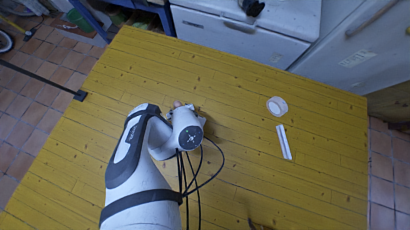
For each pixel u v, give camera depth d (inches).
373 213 45.50
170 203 7.32
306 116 27.05
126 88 28.61
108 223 5.87
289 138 25.71
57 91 59.08
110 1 38.78
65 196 22.35
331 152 24.93
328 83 37.53
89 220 21.36
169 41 32.40
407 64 24.73
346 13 23.59
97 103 27.56
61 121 26.34
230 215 21.86
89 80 29.16
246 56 39.58
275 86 29.01
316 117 27.00
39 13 65.97
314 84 29.27
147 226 5.63
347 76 32.86
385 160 51.03
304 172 23.88
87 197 22.38
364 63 28.04
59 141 25.15
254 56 38.41
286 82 29.33
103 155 24.51
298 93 28.57
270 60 37.56
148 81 29.13
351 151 24.98
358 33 23.35
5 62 16.13
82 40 65.40
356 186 23.13
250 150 25.03
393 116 49.15
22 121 54.81
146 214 6.06
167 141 14.02
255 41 33.48
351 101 28.13
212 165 24.22
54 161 24.05
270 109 26.85
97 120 26.48
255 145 25.31
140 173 7.53
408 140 53.47
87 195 22.47
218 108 27.42
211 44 40.04
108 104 27.51
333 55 29.20
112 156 8.76
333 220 21.56
